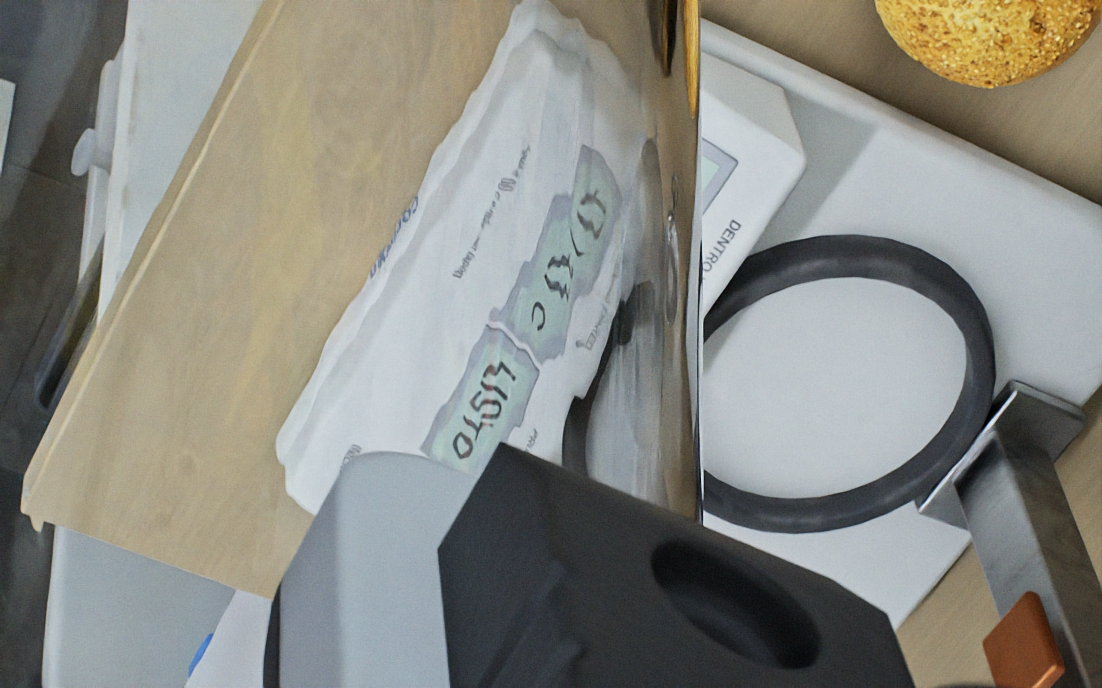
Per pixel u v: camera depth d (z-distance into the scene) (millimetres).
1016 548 703
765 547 770
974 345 710
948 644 843
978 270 705
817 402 732
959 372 731
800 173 621
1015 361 731
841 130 665
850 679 72
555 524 70
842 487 757
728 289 688
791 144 622
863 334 716
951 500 756
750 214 629
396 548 79
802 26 664
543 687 66
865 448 747
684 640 68
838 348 718
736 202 628
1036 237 699
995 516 720
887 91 682
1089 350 731
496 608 72
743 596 75
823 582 79
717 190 627
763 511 748
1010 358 729
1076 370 736
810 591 76
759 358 717
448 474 85
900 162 675
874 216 687
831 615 75
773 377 723
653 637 67
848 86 669
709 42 643
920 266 690
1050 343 727
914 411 739
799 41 668
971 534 729
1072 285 713
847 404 734
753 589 75
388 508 81
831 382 727
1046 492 724
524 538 72
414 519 81
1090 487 800
